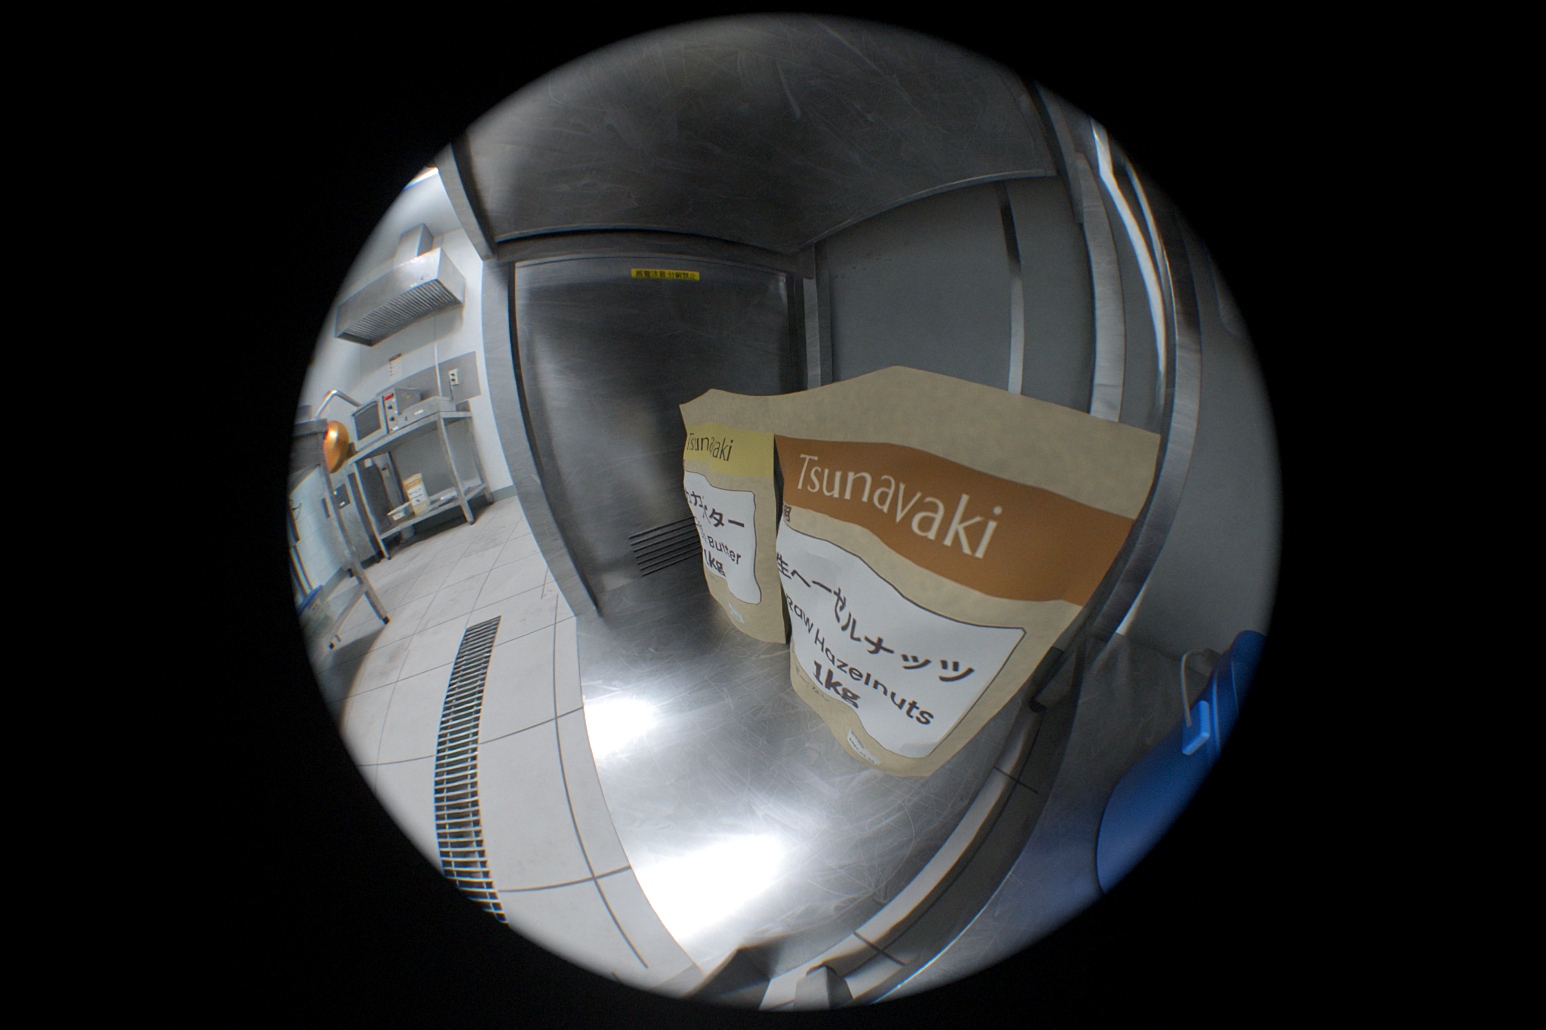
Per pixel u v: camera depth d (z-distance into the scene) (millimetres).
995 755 147
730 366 461
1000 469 78
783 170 153
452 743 185
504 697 330
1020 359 268
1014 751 249
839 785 155
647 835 110
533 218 118
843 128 93
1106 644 196
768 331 483
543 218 127
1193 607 107
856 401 122
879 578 113
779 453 192
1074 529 60
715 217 226
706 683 250
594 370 327
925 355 378
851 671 143
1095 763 92
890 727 129
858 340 465
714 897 72
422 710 197
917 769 145
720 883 84
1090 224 84
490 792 151
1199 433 89
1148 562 151
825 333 463
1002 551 76
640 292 323
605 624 322
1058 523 64
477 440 1395
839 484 132
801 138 108
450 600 552
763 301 453
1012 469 76
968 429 88
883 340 426
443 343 932
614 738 184
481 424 1385
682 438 450
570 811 190
